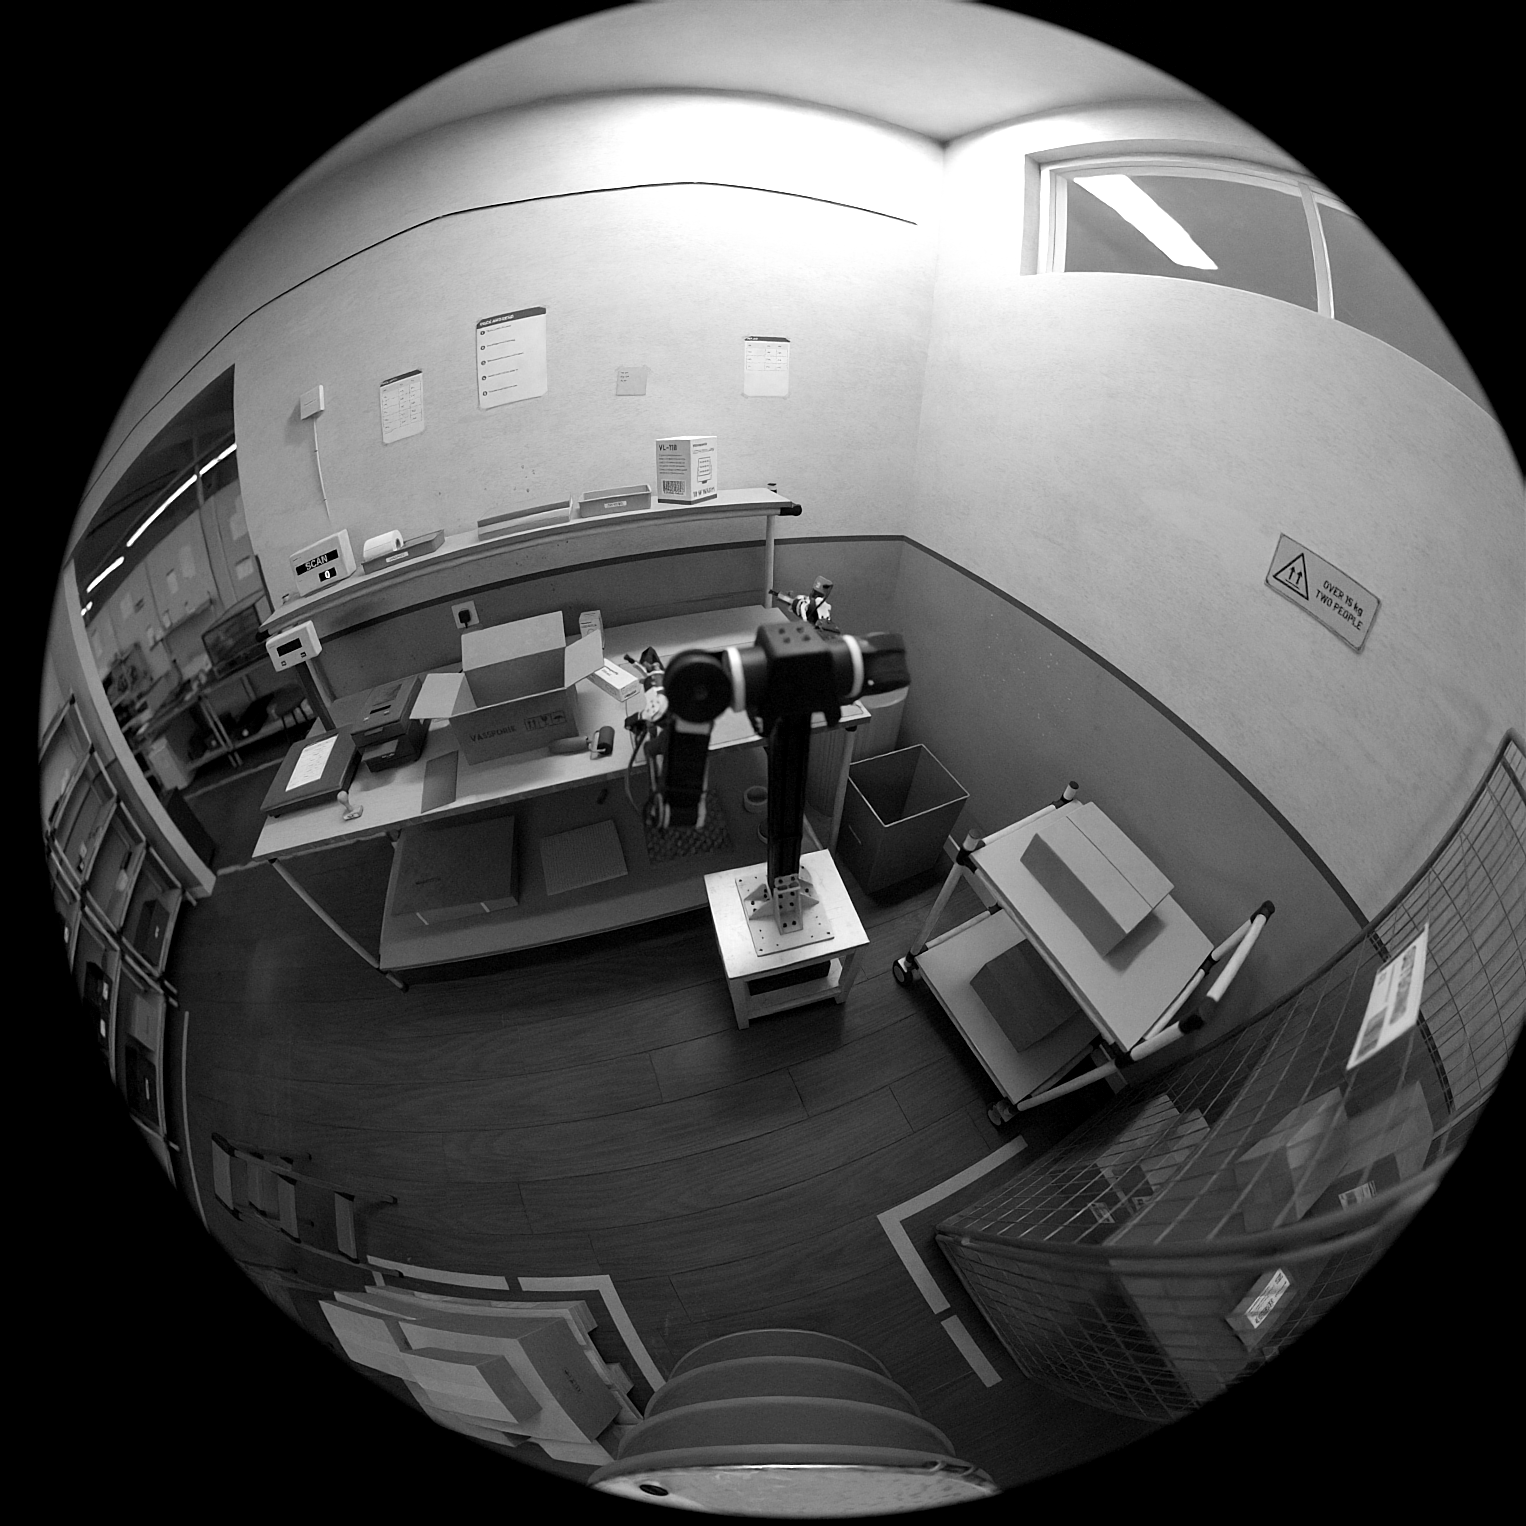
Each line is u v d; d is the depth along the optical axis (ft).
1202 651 2.635
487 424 3.118
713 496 4.098
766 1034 4.441
